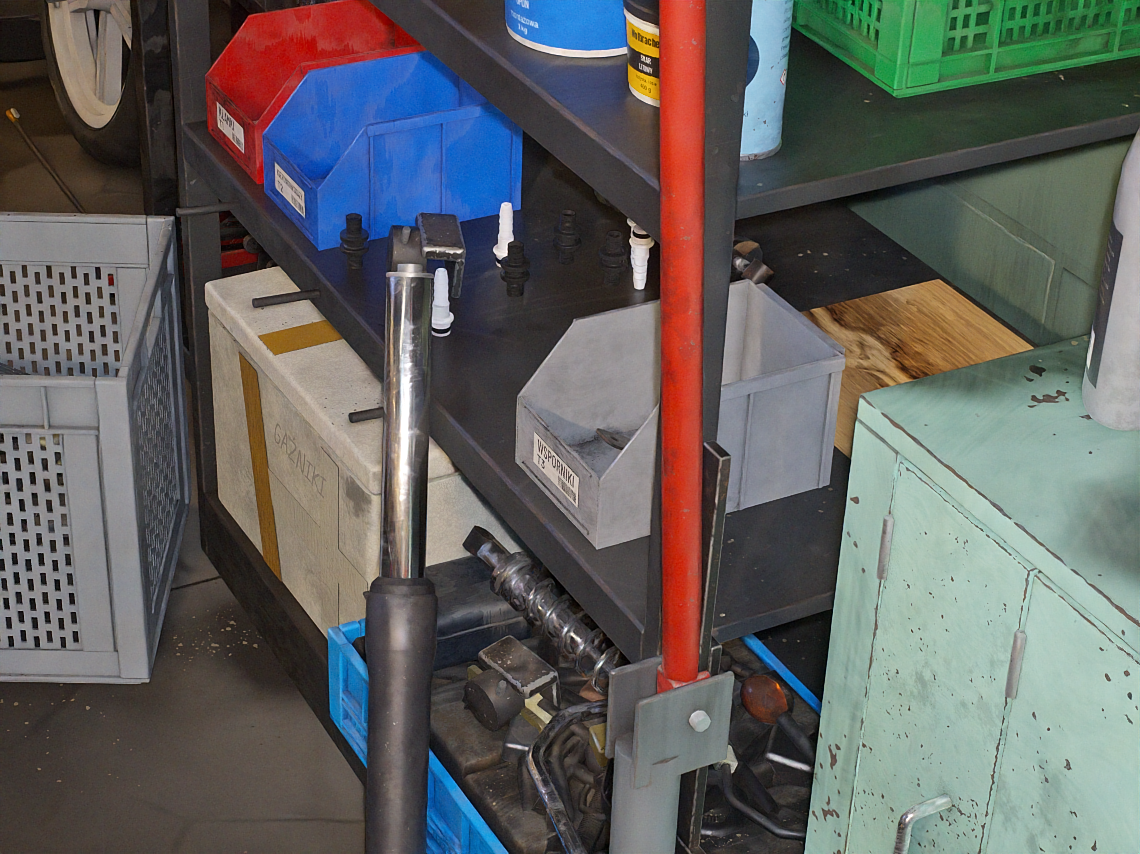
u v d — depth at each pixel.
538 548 1.953
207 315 2.723
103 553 2.569
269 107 2.420
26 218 2.773
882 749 1.616
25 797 2.504
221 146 2.537
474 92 2.460
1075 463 1.473
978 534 1.450
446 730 2.243
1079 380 1.564
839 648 1.638
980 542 1.450
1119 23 1.809
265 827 2.477
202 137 2.555
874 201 2.636
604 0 1.782
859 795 1.660
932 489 1.486
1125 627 1.338
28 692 2.659
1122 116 1.750
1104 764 1.386
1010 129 1.721
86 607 2.608
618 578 1.862
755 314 2.034
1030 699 1.440
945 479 1.469
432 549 2.439
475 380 2.123
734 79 1.549
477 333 2.199
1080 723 1.399
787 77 1.791
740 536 1.920
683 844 1.732
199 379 2.762
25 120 4.004
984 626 1.468
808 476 1.975
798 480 1.971
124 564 2.572
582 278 2.302
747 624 1.826
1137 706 1.344
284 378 2.510
